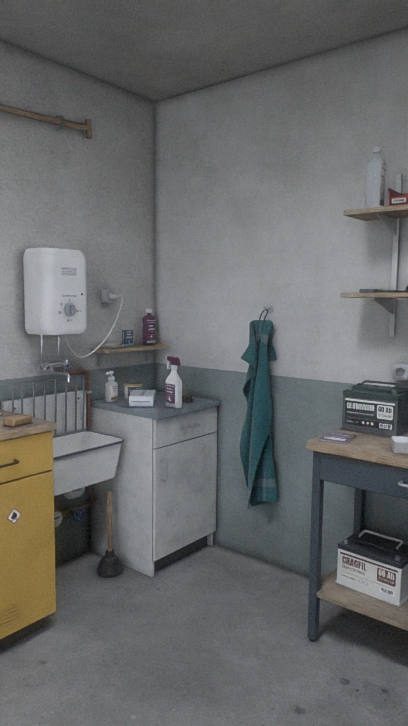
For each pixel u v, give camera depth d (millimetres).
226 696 2005
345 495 2713
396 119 2427
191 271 3216
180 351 3316
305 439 2829
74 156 2878
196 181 3144
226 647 2288
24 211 2680
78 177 2907
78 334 2983
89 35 2466
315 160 2680
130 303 3257
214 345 3151
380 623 2471
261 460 2932
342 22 2329
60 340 2896
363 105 2513
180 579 2843
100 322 3094
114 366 3198
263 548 3044
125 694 2010
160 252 3357
